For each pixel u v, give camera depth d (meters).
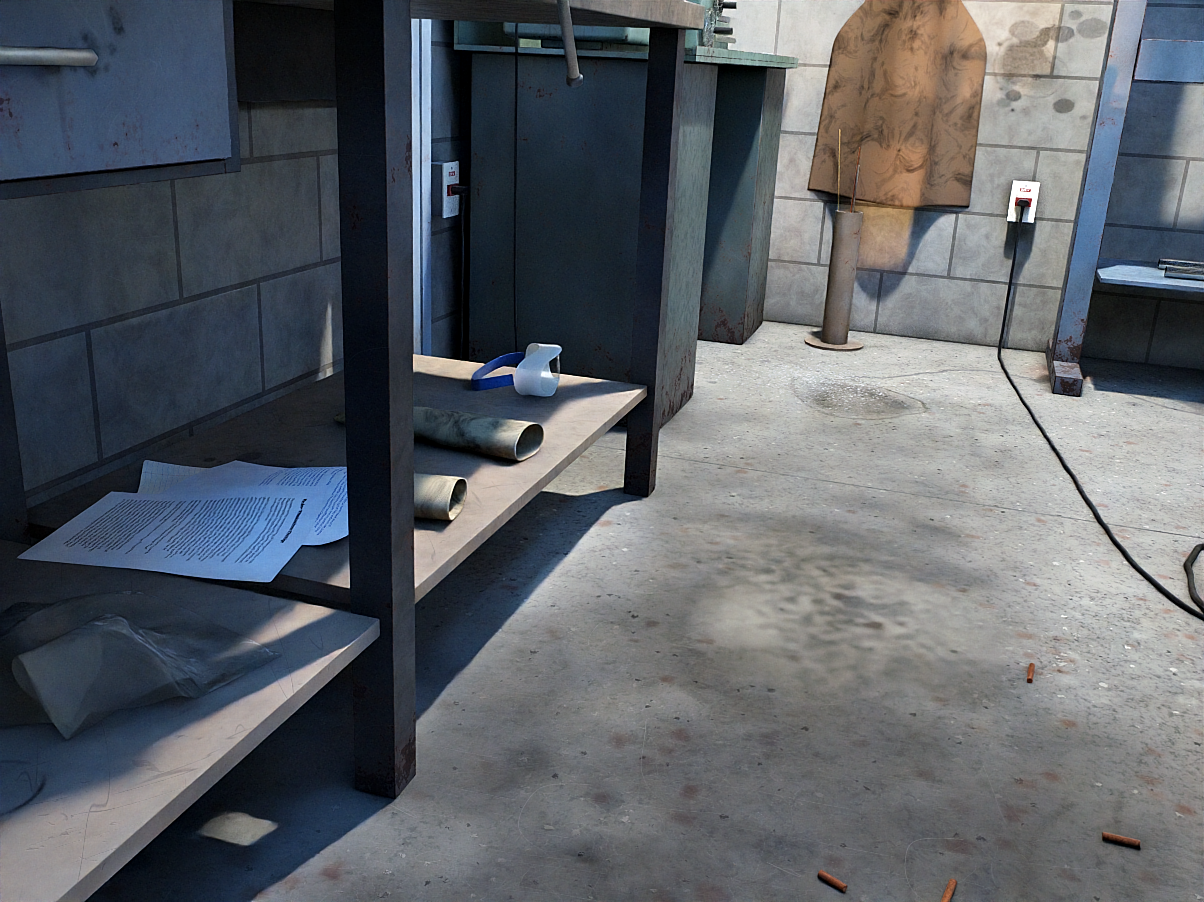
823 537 2.004
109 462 1.642
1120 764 1.376
